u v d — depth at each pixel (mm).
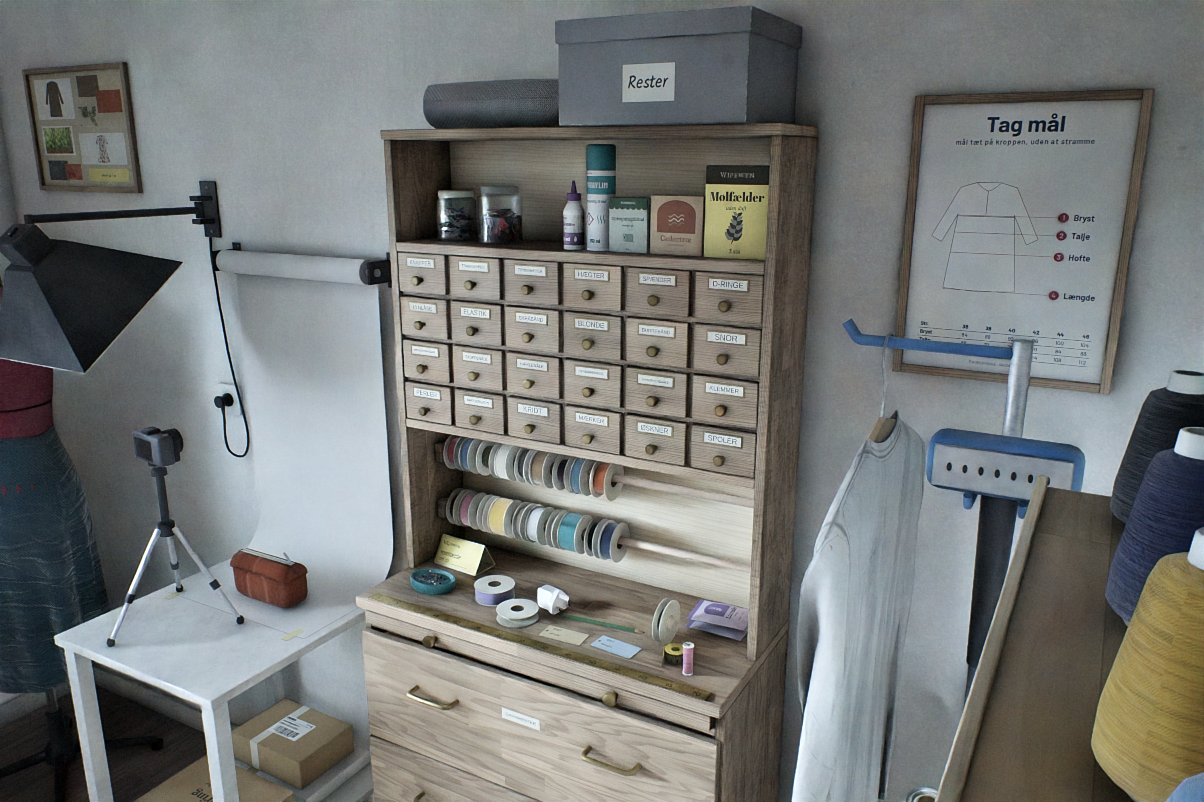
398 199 1814
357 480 2273
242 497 2557
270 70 2149
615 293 1607
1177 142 1326
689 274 1532
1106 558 593
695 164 1671
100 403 2790
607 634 1729
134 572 2907
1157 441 606
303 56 2090
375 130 2037
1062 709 431
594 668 1615
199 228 2393
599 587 1918
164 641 2027
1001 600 520
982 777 383
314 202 2175
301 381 2291
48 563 2414
